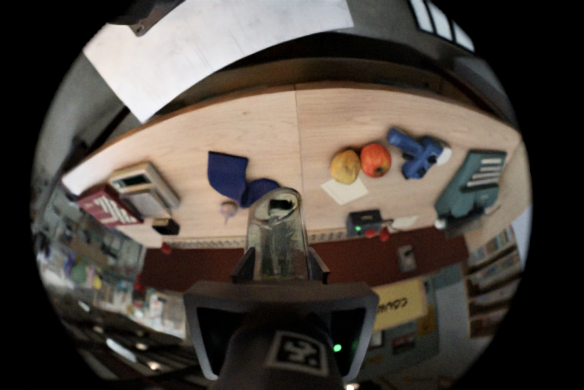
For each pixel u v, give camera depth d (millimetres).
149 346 6452
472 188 393
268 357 52
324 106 295
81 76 491
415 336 2112
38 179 1082
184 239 766
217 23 172
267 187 475
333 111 303
